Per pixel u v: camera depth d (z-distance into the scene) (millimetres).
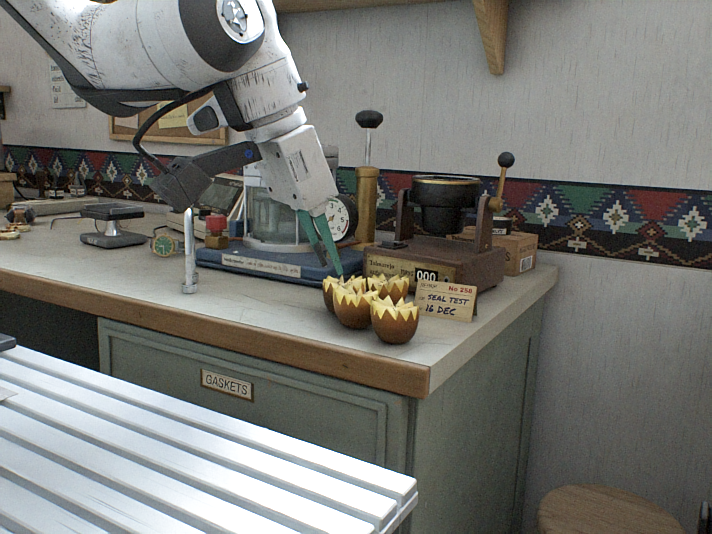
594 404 1115
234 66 555
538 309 1070
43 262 991
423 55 1165
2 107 1838
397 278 796
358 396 643
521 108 1091
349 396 647
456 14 1121
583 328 1102
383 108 1224
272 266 918
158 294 827
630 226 1035
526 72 1077
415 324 653
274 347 684
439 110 1167
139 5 528
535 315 1055
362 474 469
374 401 633
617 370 1084
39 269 943
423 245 916
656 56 974
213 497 434
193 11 512
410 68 1182
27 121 1797
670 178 993
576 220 1077
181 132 1491
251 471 472
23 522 400
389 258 868
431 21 1146
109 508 417
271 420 712
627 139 1015
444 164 1180
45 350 1553
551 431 1163
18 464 467
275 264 915
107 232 1142
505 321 826
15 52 1772
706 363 1012
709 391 1017
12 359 681
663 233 1012
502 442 987
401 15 1173
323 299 829
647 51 979
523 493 1172
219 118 656
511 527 1130
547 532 938
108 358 838
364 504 431
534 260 1059
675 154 984
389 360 615
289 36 1305
